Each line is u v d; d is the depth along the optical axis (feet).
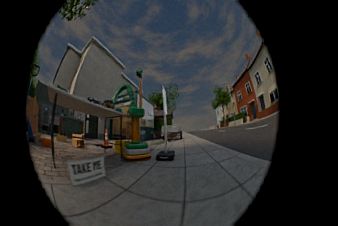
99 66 14.709
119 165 3.203
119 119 18.909
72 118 7.742
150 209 0.952
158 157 4.115
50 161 0.791
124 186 1.695
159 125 21.883
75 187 0.825
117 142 5.733
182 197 1.182
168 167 3.087
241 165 1.087
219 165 1.962
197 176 1.887
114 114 4.480
